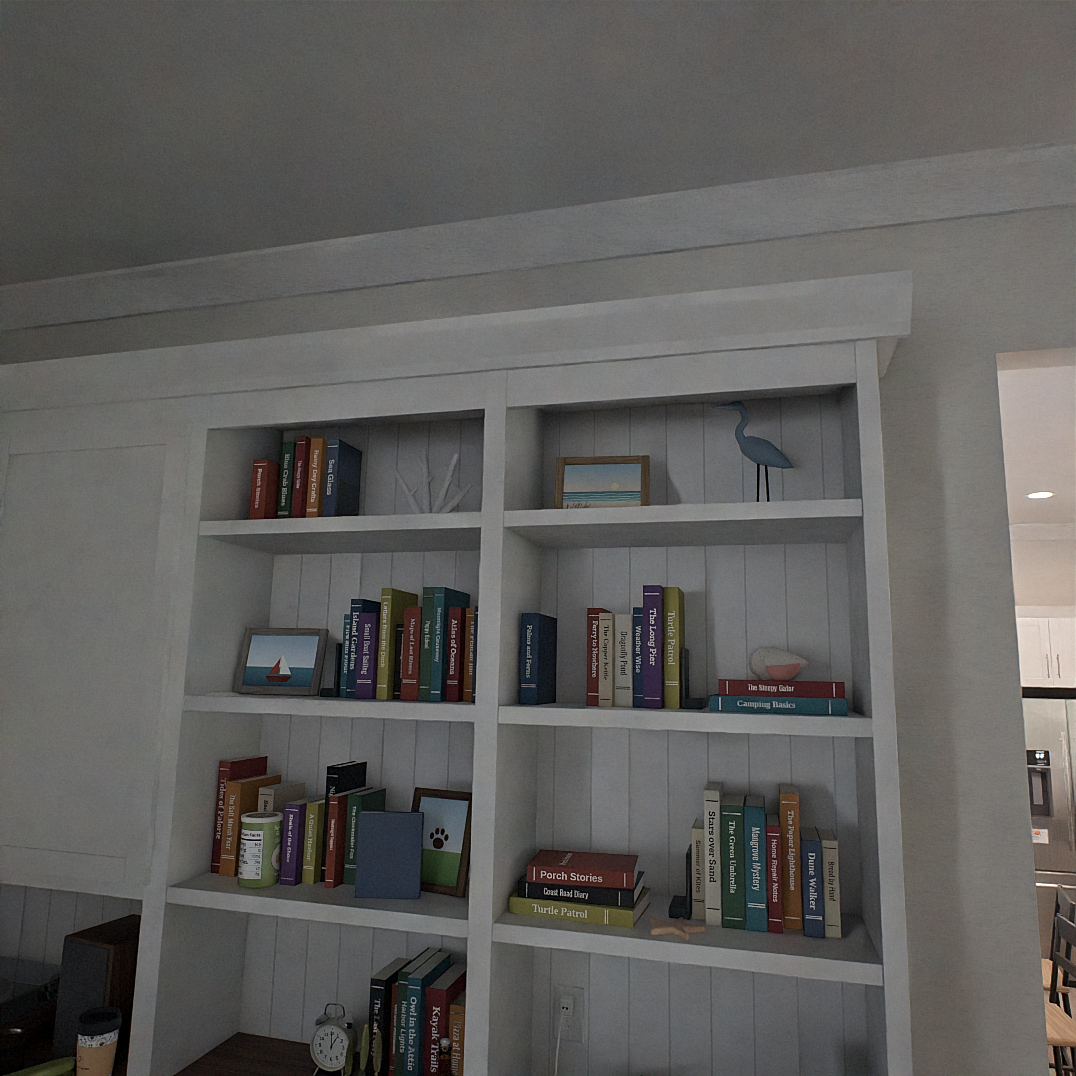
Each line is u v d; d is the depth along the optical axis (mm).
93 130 1835
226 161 1939
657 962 1802
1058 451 4192
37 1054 1892
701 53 1570
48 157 1937
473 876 1622
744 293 1604
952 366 1866
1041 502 5375
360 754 2075
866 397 1568
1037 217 1869
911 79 1624
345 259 2298
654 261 2108
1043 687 5970
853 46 1543
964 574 1788
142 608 1926
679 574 1930
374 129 1813
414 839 1771
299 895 1761
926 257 1922
